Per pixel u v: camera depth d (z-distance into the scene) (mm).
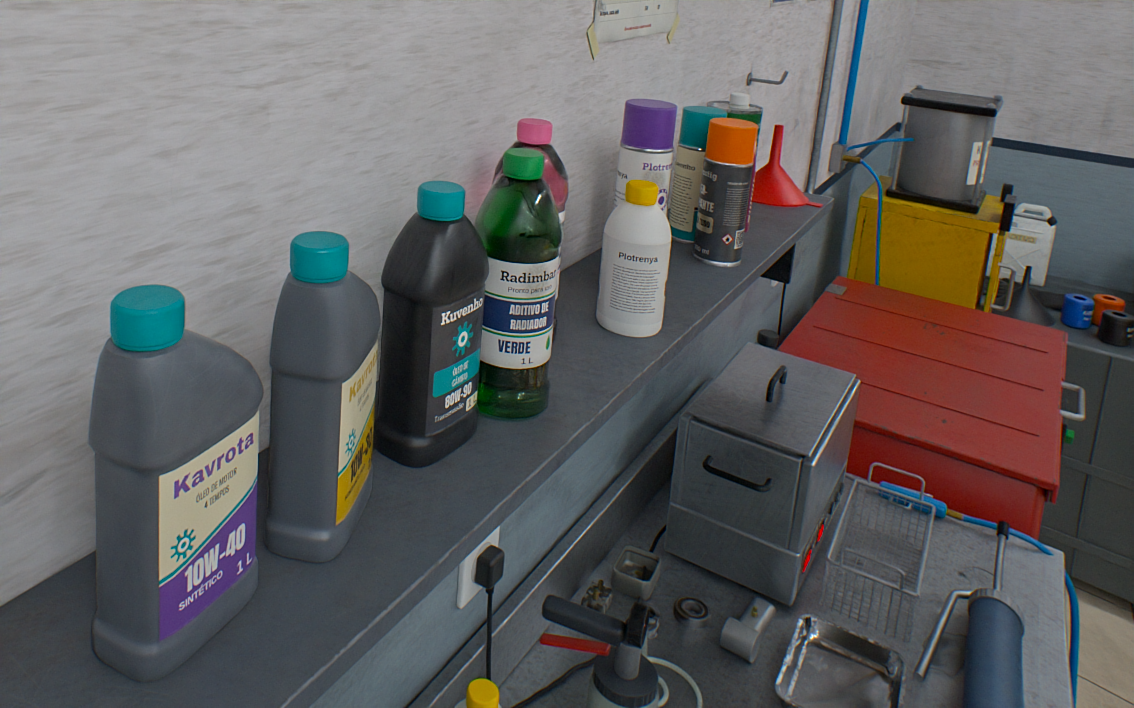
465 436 805
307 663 564
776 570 1388
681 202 1366
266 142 732
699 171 1345
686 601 1379
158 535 527
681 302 1149
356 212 845
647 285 1029
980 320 2357
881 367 2062
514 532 1253
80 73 585
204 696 536
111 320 520
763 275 1641
